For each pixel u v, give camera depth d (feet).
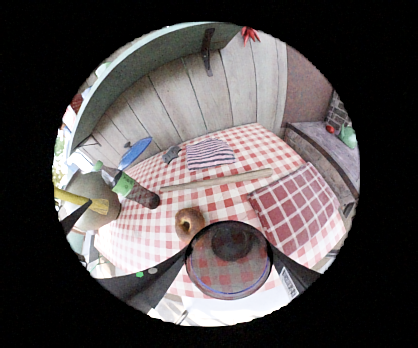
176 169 1.231
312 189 0.487
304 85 0.604
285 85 0.781
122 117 0.976
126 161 0.823
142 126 1.255
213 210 0.742
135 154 0.852
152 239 0.676
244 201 0.709
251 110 1.318
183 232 0.599
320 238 0.235
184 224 0.724
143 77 0.619
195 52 0.479
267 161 0.878
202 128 1.556
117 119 0.958
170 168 1.290
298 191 0.548
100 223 0.561
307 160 1.213
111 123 0.954
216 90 1.020
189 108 1.215
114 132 1.114
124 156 0.879
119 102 0.754
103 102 0.471
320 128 1.001
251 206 0.663
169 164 1.365
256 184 0.766
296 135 1.329
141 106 0.974
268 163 0.858
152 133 1.426
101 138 1.054
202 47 0.379
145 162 1.751
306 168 0.610
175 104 1.114
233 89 1.009
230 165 0.998
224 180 0.819
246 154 1.033
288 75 0.585
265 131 1.237
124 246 0.640
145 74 0.582
